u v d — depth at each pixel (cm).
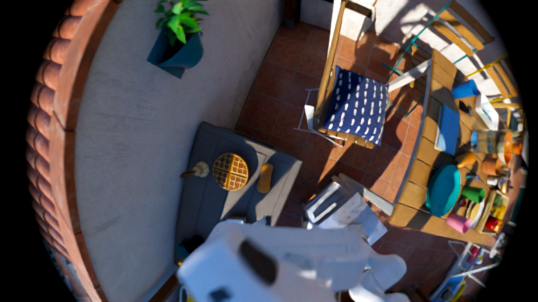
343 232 16.6
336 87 62.2
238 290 5.8
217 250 6.7
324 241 15.1
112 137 27.3
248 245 7.8
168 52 33.3
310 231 17.3
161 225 59.5
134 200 40.0
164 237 63.6
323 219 73.3
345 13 82.9
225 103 88.4
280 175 63.8
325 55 110.9
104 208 27.2
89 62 14.3
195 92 57.3
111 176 29.1
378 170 111.4
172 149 56.0
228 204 66.5
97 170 24.2
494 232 30.7
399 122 107.7
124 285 32.8
